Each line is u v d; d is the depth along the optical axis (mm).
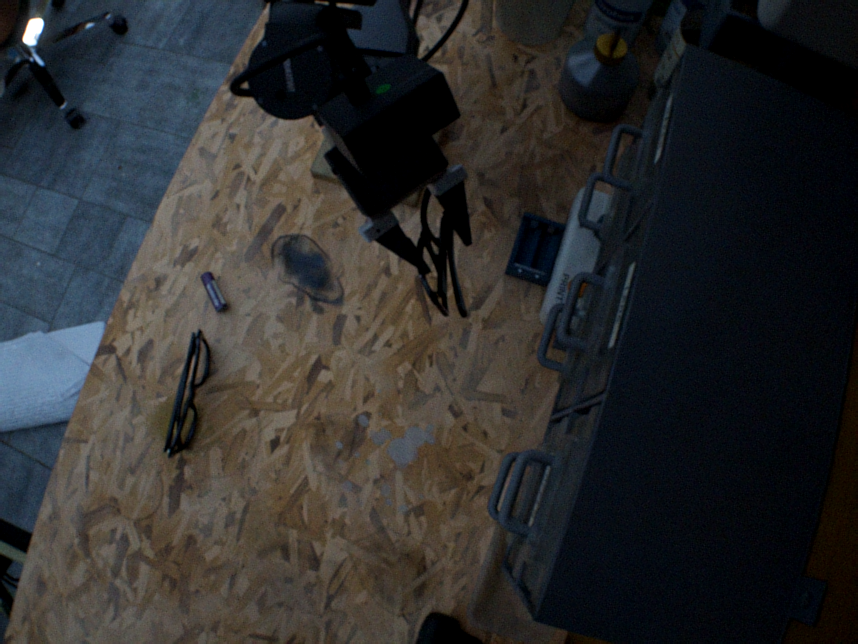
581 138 734
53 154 1823
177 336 684
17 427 1575
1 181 1808
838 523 265
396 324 684
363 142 320
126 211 1766
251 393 668
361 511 638
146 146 1817
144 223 1755
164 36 1919
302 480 646
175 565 625
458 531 632
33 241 1752
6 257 1742
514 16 779
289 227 712
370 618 612
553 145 732
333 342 680
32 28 1823
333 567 625
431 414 661
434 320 684
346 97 337
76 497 642
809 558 278
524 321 683
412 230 709
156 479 647
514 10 782
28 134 1846
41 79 1768
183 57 1894
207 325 687
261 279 698
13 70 1778
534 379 668
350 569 624
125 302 695
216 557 627
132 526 635
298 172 729
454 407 662
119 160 1808
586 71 676
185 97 1855
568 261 645
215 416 663
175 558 627
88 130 1839
